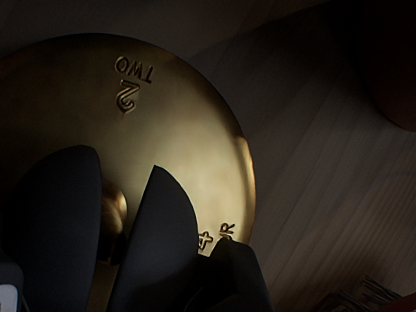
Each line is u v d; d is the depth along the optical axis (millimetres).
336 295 156
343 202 145
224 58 120
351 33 126
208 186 114
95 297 116
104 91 100
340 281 155
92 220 63
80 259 62
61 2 104
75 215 63
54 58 95
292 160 136
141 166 108
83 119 101
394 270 161
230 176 115
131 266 64
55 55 95
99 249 70
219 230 119
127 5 108
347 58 129
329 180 141
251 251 80
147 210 67
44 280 63
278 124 131
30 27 104
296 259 147
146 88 103
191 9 113
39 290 64
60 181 65
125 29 111
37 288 64
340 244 150
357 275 156
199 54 118
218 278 78
